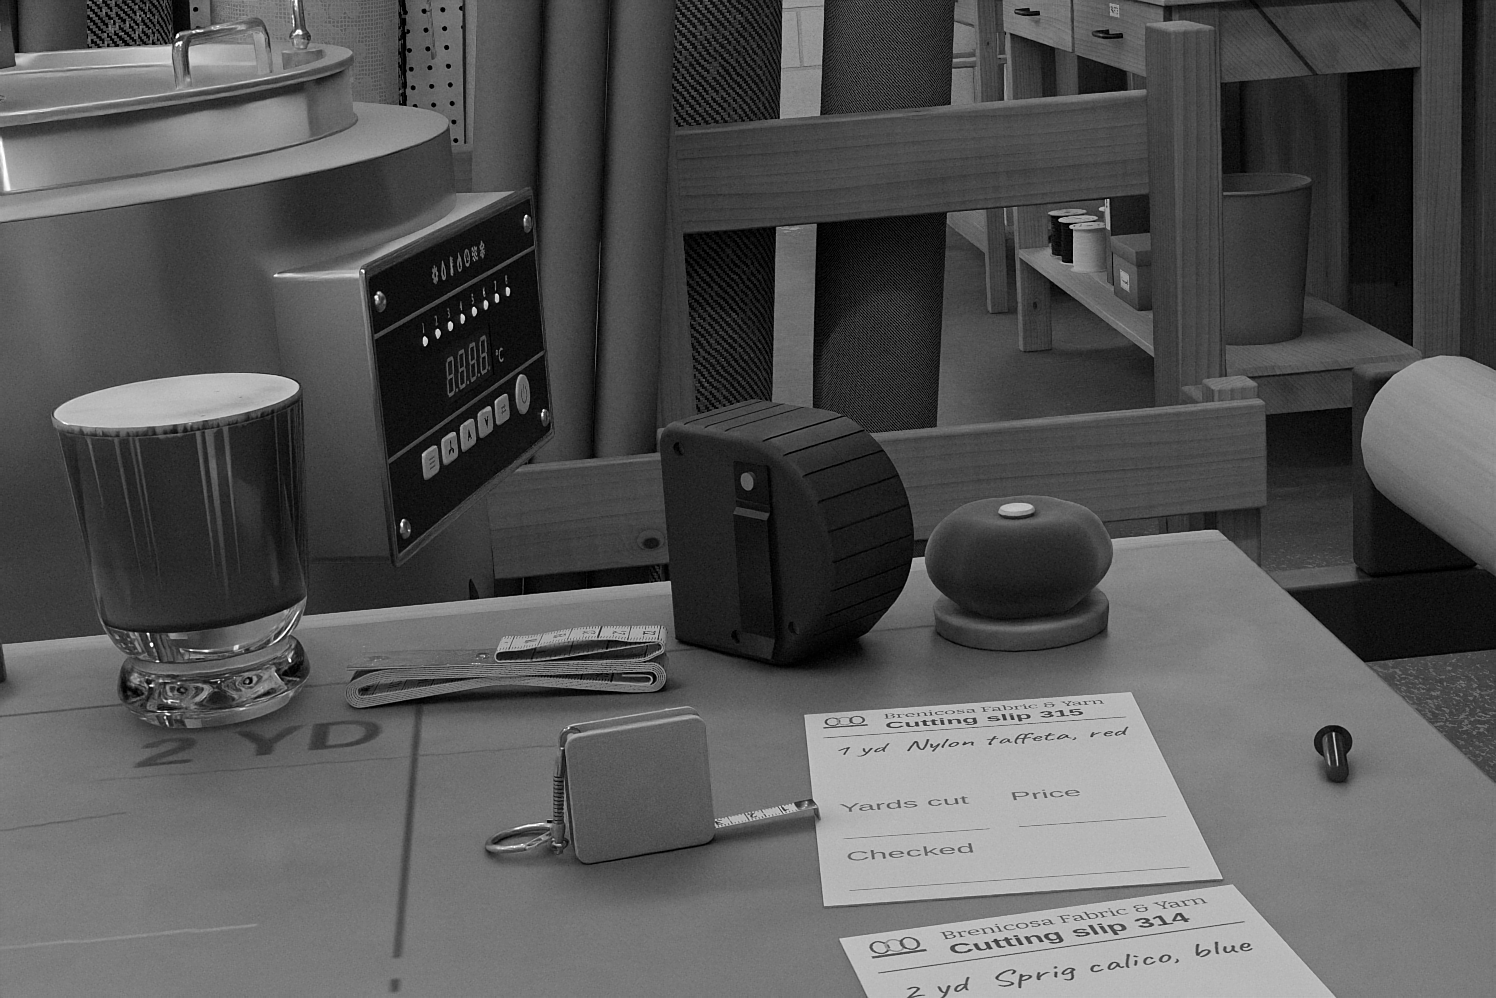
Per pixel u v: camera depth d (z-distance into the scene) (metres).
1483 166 4.211
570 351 1.991
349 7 2.091
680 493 0.852
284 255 1.242
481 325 1.395
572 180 1.956
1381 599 0.930
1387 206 4.929
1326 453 4.610
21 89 1.503
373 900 0.674
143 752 0.802
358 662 0.830
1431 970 0.590
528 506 1.951
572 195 1.959
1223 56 4.137
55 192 1.202
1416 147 4.229
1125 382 5.309
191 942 0.656
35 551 1.187
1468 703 3.292
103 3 2.058
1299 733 0.747
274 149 1.304
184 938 0.658
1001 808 0.705
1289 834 0.674
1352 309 4.975
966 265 6.872
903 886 0.657
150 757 0.797
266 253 1.233
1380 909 0.625
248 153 1.287
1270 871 0.651
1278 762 0.725
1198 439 1.992
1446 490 0.820
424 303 1.307
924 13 2.133
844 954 0.621
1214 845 0.670
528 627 0.904
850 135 2.115
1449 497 0.817
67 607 1.199
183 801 0.757
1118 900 0.639
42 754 0.807
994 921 0.632
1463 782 0.701
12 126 1.195
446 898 0.672
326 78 1.363
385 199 1.309
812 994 0.601
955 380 5.446
